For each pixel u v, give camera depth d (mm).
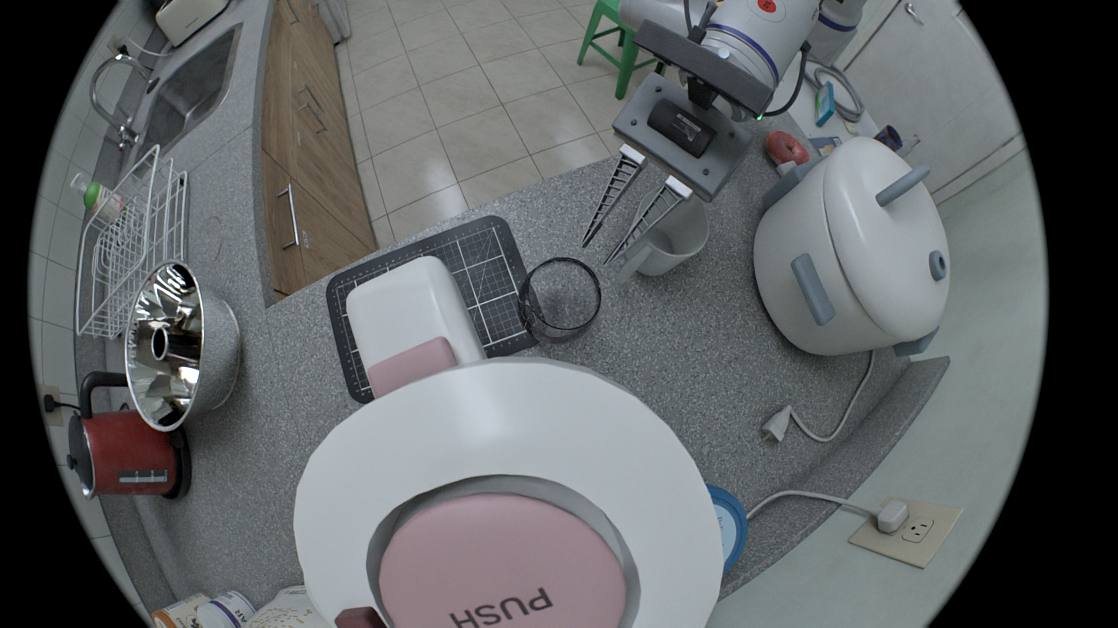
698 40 239
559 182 500
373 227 1453
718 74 233
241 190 499
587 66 1679
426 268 191
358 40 1752
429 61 1684
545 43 1720
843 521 275
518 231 482
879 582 154
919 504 192
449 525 117
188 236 479
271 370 432
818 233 318
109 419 254
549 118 1588
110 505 268
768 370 443
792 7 234
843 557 223
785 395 434
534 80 1647
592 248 478
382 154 1538
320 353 440
